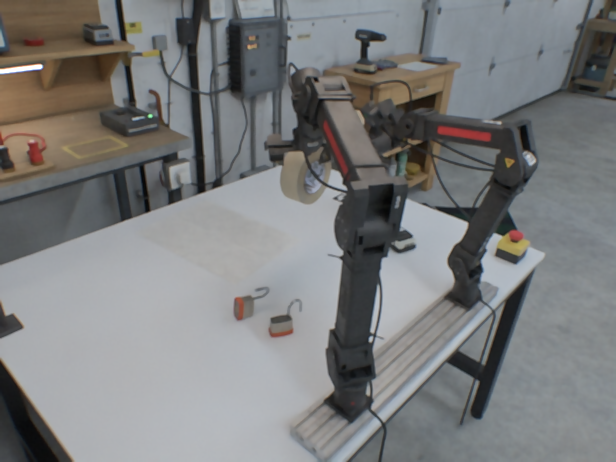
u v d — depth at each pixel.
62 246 1.396
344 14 2.903
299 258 1.395
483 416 1.845
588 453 1.726
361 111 1.121
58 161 1.505
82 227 2.181
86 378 0.984
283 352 1.070
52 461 1.375
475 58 4.260
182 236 1.471
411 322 1.129
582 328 2.309
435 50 3.717
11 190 1.362
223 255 1.391
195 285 1.265
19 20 1.685
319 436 0.855
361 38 2.671
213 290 1.250
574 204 3.474
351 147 0.720
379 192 0.697
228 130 2.588
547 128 4.995
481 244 1.089
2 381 1.377
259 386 0.985
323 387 0.990
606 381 2.025
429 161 3.434
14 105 1.775
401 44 3.451
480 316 1.205
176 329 1.119
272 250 1.425
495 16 4.230
